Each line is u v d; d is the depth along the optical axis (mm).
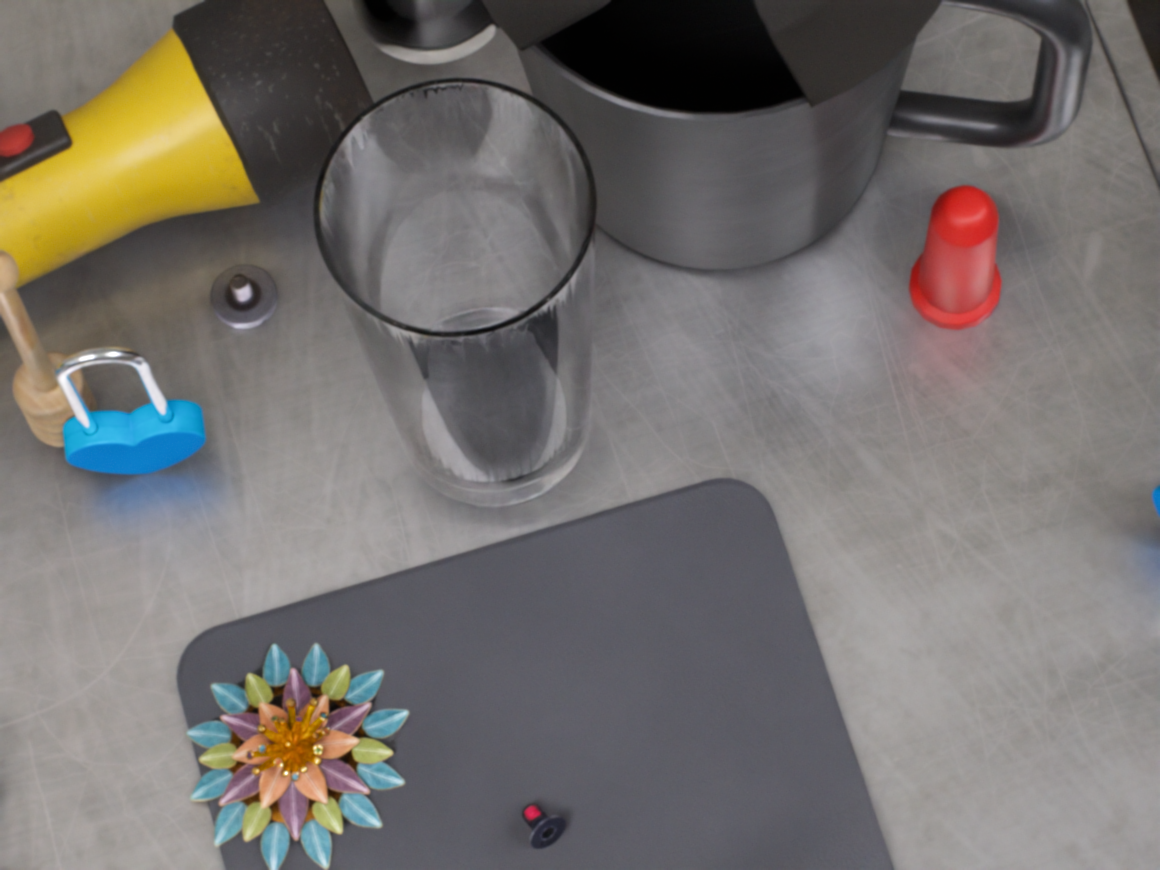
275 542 989
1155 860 946
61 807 964
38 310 1018
